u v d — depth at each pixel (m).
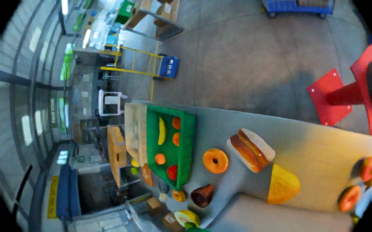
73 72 4.272
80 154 4.014
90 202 3.343
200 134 0.480
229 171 0.389
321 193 0.132
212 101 1.405
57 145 3.604
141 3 0.994
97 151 4.785
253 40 0.969
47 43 1.850
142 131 0.697
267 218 0.195
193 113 0.501
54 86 3.570
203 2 1.329
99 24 4.573
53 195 1.250
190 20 1.554
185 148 0.455
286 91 0.816
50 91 3.269
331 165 0.131
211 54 1.362
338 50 0.284
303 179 0.198
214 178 0.435
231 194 0.378
